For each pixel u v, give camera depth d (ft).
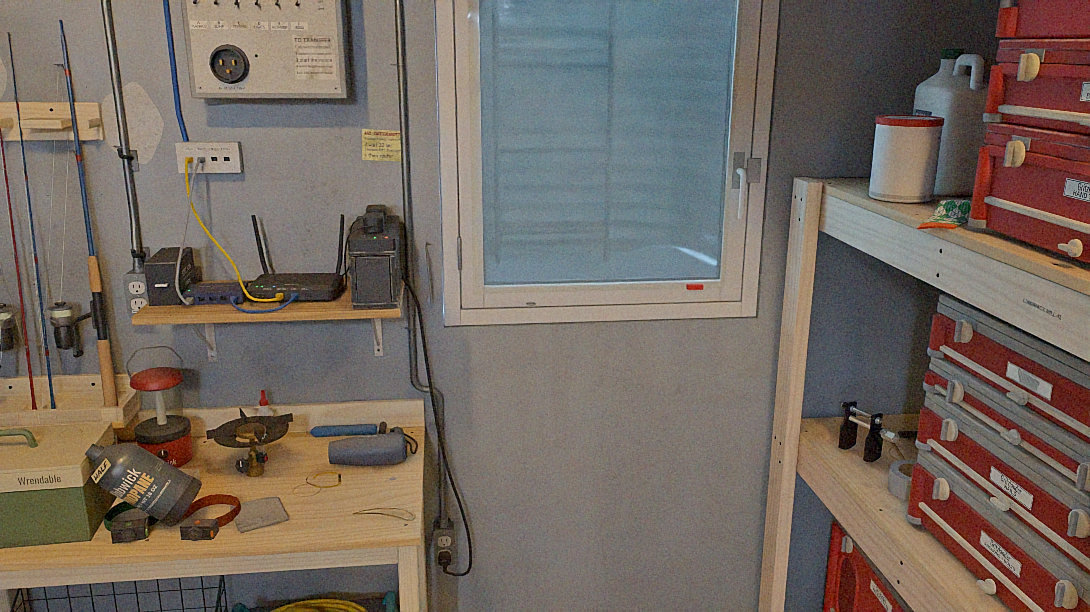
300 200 6.827
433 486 7.640
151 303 6.223
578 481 7.796
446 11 6.608
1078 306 4.131
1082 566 4.493
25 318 6.828
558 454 7.699
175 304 6.250
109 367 6.705
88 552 5.568
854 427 7.075
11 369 6.924
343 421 7.298
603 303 7.402
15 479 5.491
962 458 5.446
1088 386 4.369
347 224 6.922
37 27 6.277
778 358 7.696
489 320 7.323
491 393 7.464
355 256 6.100
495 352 7.366
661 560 8.126
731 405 7.769
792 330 7.188
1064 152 4.336
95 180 6.608
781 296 7.536
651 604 8.246
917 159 5.898
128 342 6.974
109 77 6.422
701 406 7.736
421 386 7.318
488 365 7.391
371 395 7.340
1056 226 4.439
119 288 6.849
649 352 7.534
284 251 6.922
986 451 5.168
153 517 5.868
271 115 6.628
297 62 6.216
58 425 6.099
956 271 5.095
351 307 6.241
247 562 5.760
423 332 7.068
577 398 7.573
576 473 7.772
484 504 7.748
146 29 6.363
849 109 7.151
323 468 6.666
